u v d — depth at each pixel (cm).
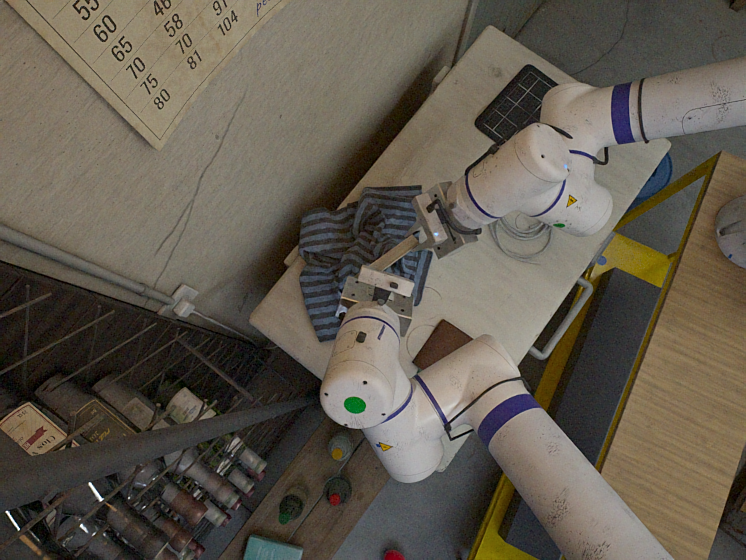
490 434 68.7
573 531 57.7
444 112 130.9
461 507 193.0
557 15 235.6
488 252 123.5
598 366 178.9
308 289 118.0
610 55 231.5
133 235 77.5
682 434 120.1
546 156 72.9
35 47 45.8
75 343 73.4
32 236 60.1
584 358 179.5
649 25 234.6
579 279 124.4
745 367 123.3
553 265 122.9
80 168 59.7
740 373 123.0
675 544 115.4
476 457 196.7
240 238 113.4
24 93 47.7
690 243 129.5
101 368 85.1
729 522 178.8
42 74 48.1
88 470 34.1
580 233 88.2
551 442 64.2
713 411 121.2
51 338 67.6
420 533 191.2
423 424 72.5
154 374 107.2
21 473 27.8
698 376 122.8
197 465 85.3
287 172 111.8
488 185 79.4
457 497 193.8
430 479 195.0
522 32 233.8
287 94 90.1
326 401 65.6
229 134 82.4
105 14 49.2
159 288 95.7
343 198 163.1
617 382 177.8
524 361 204.0
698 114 74.4
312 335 119.4
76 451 33.8
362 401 64.8
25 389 60.8
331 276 119.1
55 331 67.3
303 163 116.1
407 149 128.8
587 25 234.6
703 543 115.4
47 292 60.9
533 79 132.4
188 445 53.9
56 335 68.1
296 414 190.2
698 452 119.3
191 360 121.7
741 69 70.4
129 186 69.3
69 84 51.2
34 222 58.9
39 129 51.6
